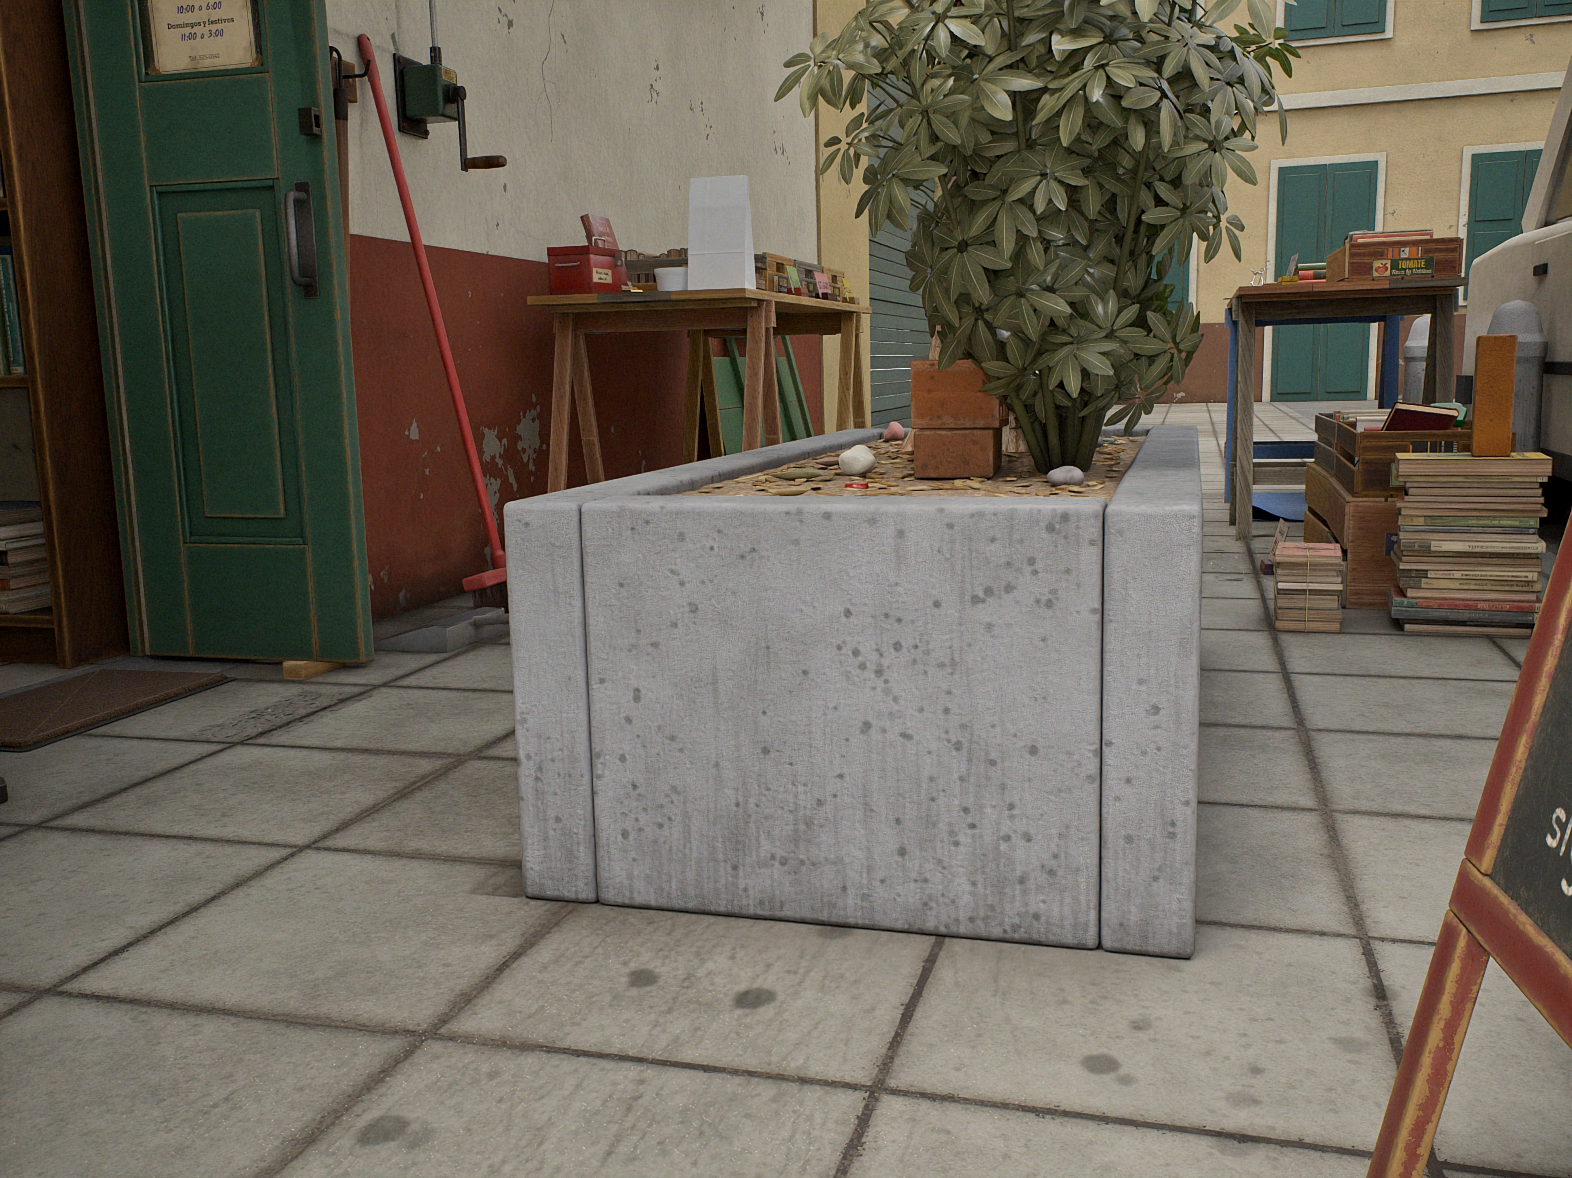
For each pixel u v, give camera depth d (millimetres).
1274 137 15924
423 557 3444
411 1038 1212
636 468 4757
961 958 1345
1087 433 1803
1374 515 3080
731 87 5670
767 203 6178
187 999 1302
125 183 2701
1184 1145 1023
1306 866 1568
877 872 1401
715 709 1423
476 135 3674
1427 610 2830
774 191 6277
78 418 2812
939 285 1721
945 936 1397
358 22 3156
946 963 1335
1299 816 1737
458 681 2600
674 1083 1125
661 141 4941
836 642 1376
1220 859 1594
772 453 2157
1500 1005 1232
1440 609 2822
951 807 1369
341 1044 1206
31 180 2694
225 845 1724
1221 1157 1007
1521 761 869
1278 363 16188
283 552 2732
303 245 2613
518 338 3907
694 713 1430
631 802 1466
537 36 4003
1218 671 2537
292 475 2715
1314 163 15805
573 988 1300
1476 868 897
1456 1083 1104
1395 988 1267
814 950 1371
